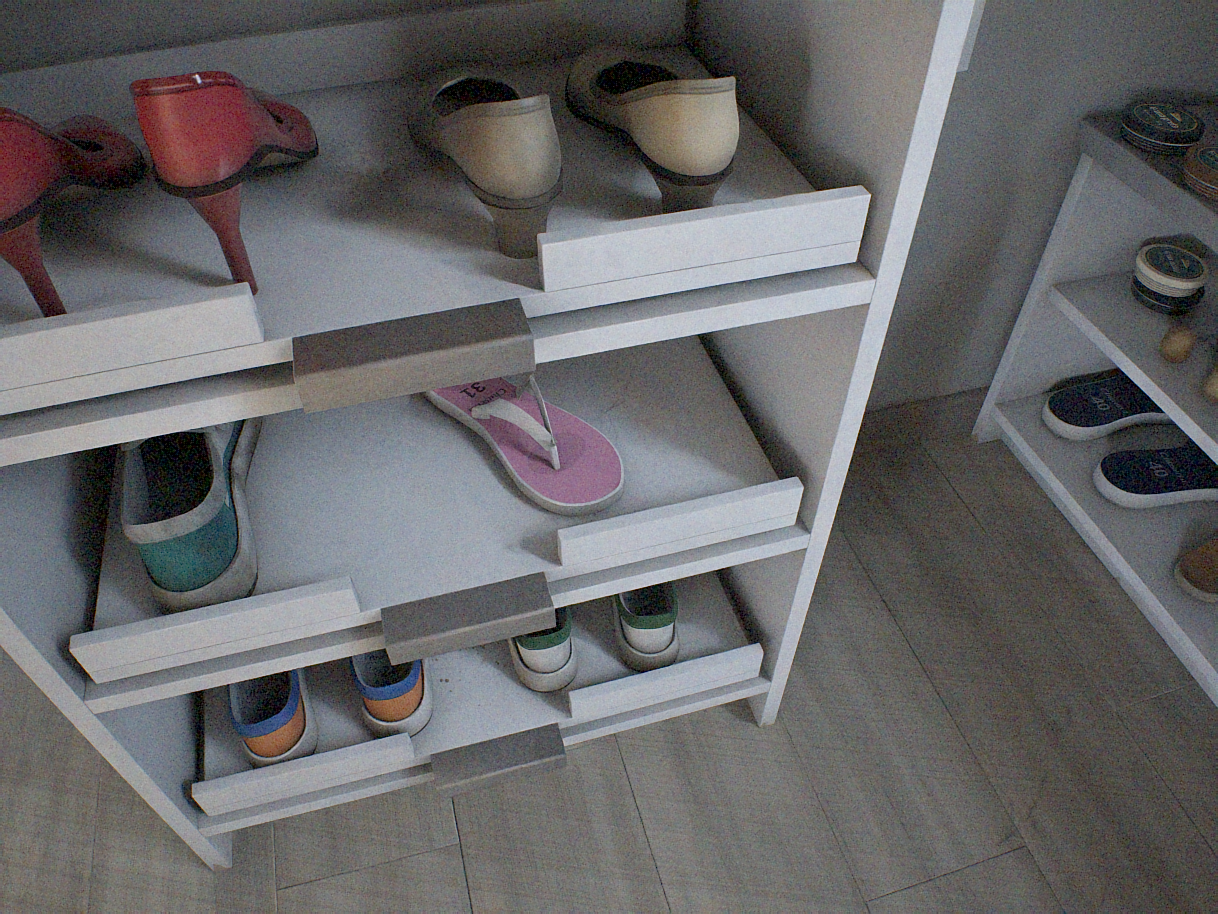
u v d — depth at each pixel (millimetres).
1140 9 852
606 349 509
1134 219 1009
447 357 444
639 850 856
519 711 826
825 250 508
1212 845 846
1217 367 890
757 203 481
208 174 401
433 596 633
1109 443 1133
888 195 497
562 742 804
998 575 1083
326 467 722
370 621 633
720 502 654
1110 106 929
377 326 455
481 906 820
